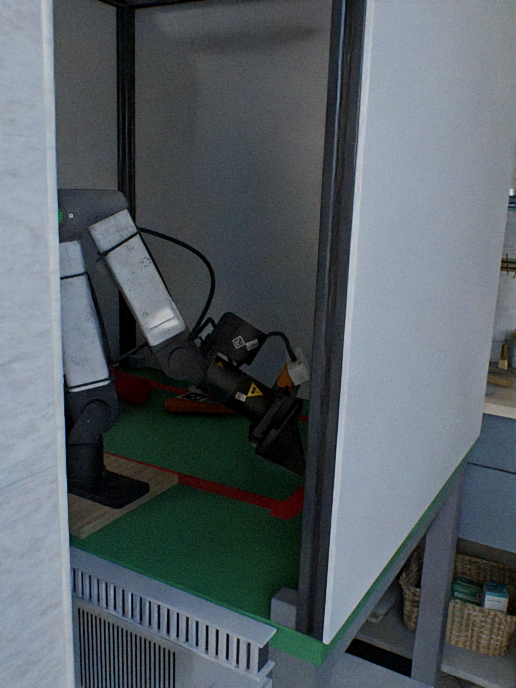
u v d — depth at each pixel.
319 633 0.632
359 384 0.596
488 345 1.152
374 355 0.620
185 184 1.440
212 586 0.717
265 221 1.358
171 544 0.799
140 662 1.093
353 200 0.536
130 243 0.846
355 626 0.756
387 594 1.647
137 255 0.854
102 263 1.495
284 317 1.377
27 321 0.372
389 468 0.722
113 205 0.809
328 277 0.560
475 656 1.485
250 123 1.333
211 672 1.087
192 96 1.390
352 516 0.635
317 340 0.575
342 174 0.543
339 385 0.573
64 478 0.415
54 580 0.423
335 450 0.587
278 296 1.375
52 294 0.385
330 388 0.577
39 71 0.353
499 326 1.618
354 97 0.519
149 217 1.506
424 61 0.622
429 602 1.265
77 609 1.151
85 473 0.893
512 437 1.271
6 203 0.348
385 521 0.740
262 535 0.828
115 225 0.828
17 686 0.407
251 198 1.364
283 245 1.347
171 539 0.810
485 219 0.972
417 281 0.709
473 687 1.619
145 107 1.456
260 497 0.931
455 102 0.737
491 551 1.721
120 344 1.583
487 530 1.330
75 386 0.858
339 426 0.580
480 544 1.733
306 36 1.240
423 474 0.868
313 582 0.633
